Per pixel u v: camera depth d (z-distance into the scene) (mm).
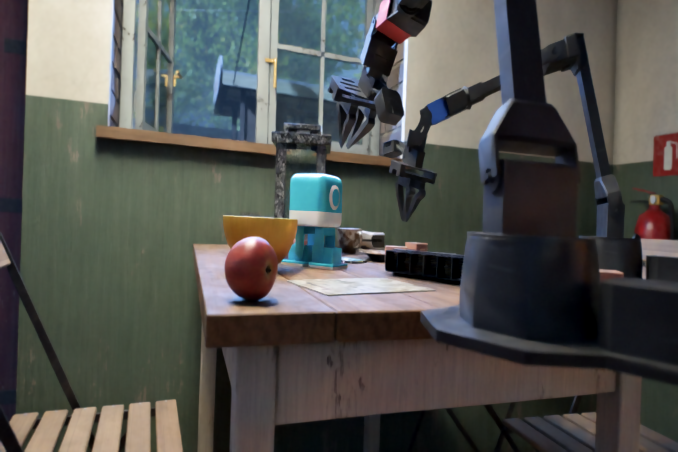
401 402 635
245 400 554
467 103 1077
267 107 2062
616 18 2368
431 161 2016
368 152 2229
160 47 2163
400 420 1980
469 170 2081
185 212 1676
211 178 1705
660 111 2135
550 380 722
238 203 1738
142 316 1633
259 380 559
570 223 469
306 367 589
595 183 1056
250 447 557
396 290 729
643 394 2170
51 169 1533
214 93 6006
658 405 2099
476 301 445
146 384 1640
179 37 26268
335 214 1038
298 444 1829
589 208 2319
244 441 554
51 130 1531
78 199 1561
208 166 1701
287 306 564
